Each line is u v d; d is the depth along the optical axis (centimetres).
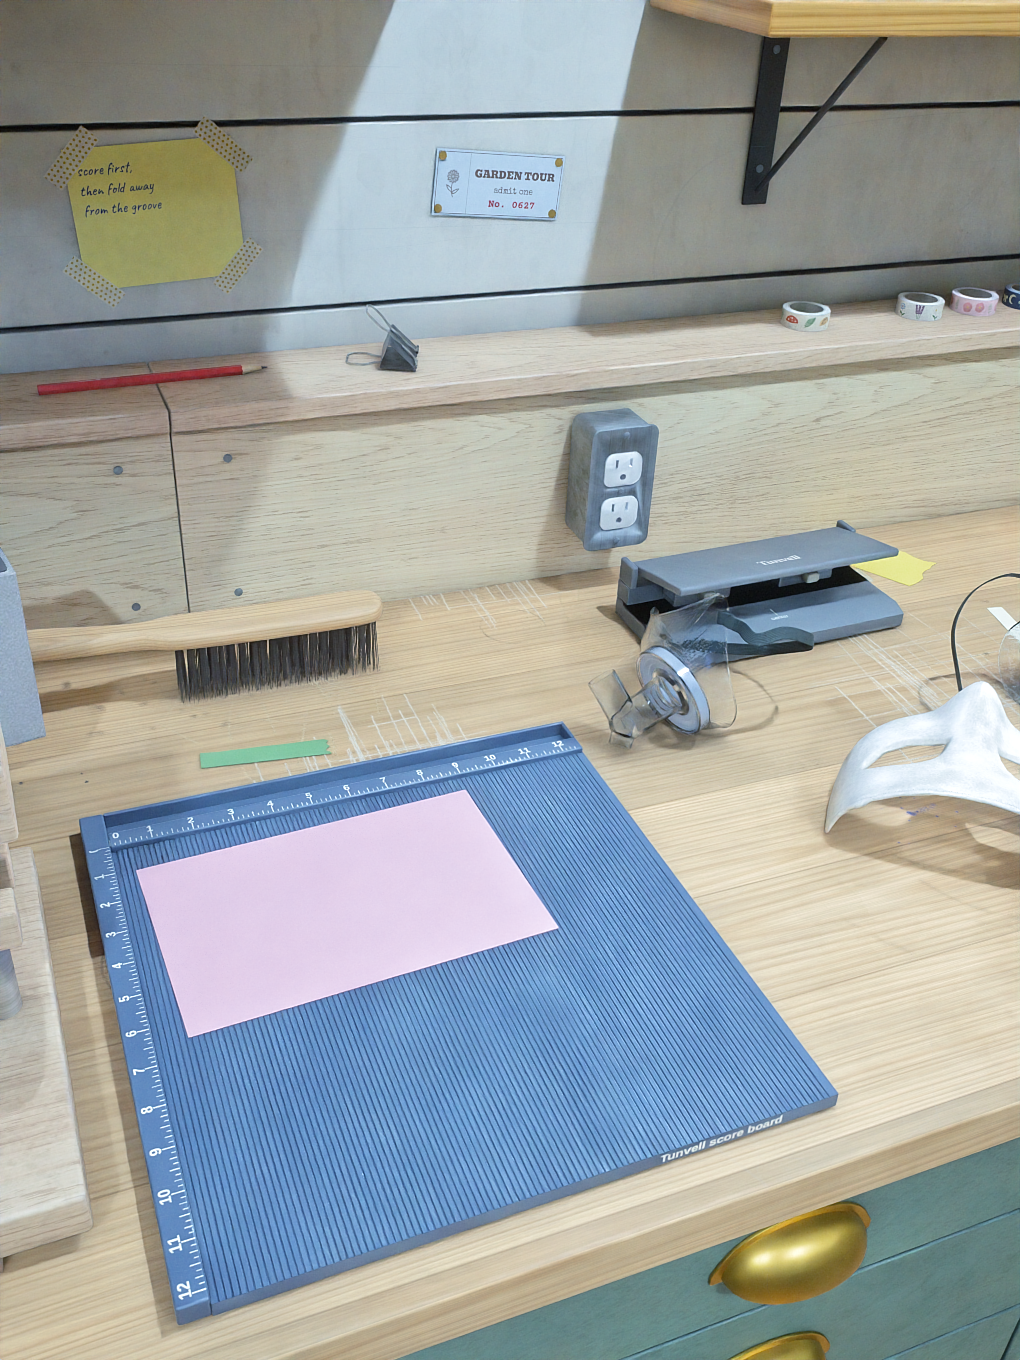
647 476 105.3
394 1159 61.2
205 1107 63.2
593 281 110.6
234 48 90.9
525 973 71.6
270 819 81.8
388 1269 57.6
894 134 113.9
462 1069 65.8
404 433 100.4
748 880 80.5
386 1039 67.3
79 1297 55.9
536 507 108.6
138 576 98.5
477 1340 64.3
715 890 79.6
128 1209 59.5
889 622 106.8
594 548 107.2
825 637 104.7
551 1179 60.6
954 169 118.1
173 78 90.4
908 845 84.0
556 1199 60.6
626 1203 60.9
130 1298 55.9
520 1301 58.9
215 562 100.2
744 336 111.3
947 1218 77.0
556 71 100.0
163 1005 68.6
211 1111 63.0
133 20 87.7
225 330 101.1
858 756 85.9
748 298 117.2
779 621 104.0
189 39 89.5
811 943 76.0
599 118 103.3
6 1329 54.6
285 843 79.9
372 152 98.1
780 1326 76.3
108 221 93.7
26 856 74.3
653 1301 68.9
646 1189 61.6
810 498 119.2
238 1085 64.4
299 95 94.1
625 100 103.3
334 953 72.2
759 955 75.0
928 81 112.3
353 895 76.2
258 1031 67.3
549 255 107.9
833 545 106.4
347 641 97.9
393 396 97.6
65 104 88.8
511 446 104.6
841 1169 63.6
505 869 78.7
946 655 104.4
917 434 120.0
